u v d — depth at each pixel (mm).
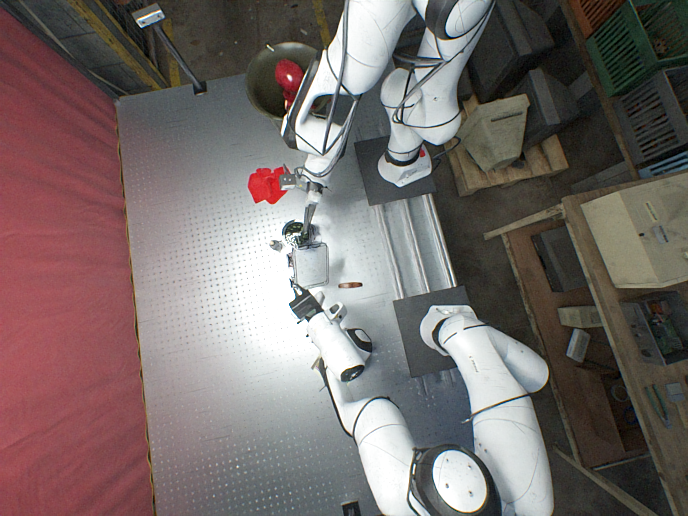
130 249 1016
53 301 714
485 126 1560
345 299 986
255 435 915
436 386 939
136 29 1994
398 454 427
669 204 1013
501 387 474
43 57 837
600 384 1406
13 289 631
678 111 1331
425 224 1031
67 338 732
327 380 683
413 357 920
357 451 907
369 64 444
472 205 1957
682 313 1057
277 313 979
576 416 1517
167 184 1059
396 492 391
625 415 1513
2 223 637
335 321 679
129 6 2148
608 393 1531
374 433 463
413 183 1018
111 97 1086
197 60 2147
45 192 753
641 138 1508
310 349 959
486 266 1887
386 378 943
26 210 696
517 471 372
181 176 1061
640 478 1679
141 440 891
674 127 1358
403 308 946
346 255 1012
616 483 1674
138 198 1047
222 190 1052
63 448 660
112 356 851
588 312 1460
